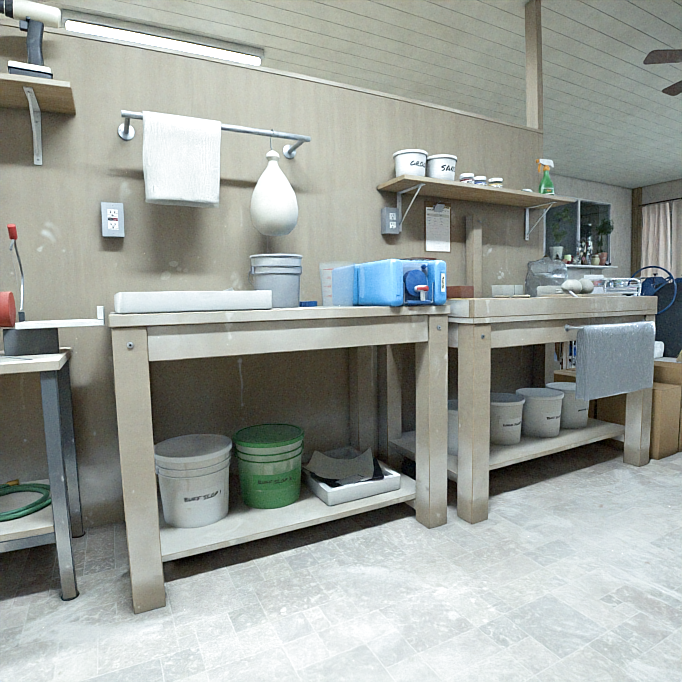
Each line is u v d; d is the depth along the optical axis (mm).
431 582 1266
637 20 2637
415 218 2166
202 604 1185
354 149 1995
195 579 1298
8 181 1431
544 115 4142
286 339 1291
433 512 1571
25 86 1280
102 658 989
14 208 1444
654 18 2608
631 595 1166
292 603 1188
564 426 2190
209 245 1741
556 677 915
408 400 2215
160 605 1169
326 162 1939
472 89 3615
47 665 963
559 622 1081
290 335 1296
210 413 1784
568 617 1097
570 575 1270
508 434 1952
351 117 1978
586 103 3865
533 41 2486
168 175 1469
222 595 1224
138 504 1131
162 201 1523
